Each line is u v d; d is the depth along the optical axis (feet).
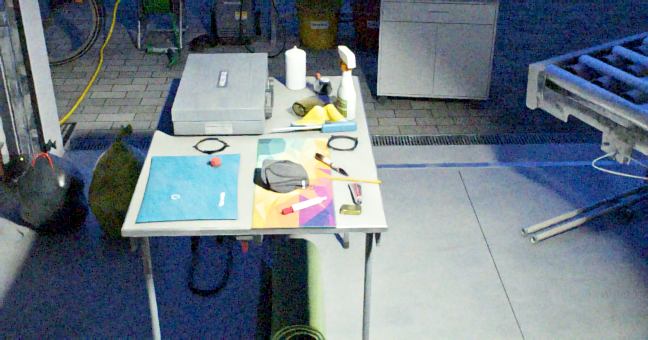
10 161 11.791
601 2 19.637
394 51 13.673
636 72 9.073
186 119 7.889
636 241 10.386
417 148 12.732
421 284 9.583
